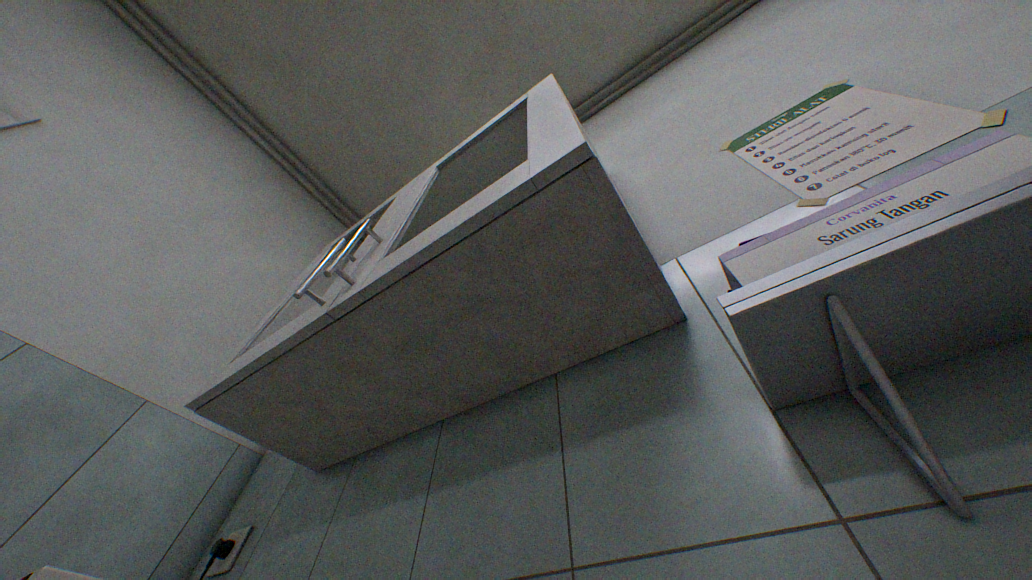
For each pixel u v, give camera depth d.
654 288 0.477
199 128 1.377
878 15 0.753
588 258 0.451
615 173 0.972
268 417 0.686
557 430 0.509
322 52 1.423
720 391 0.414
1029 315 0.284
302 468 0.866
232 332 1.141
